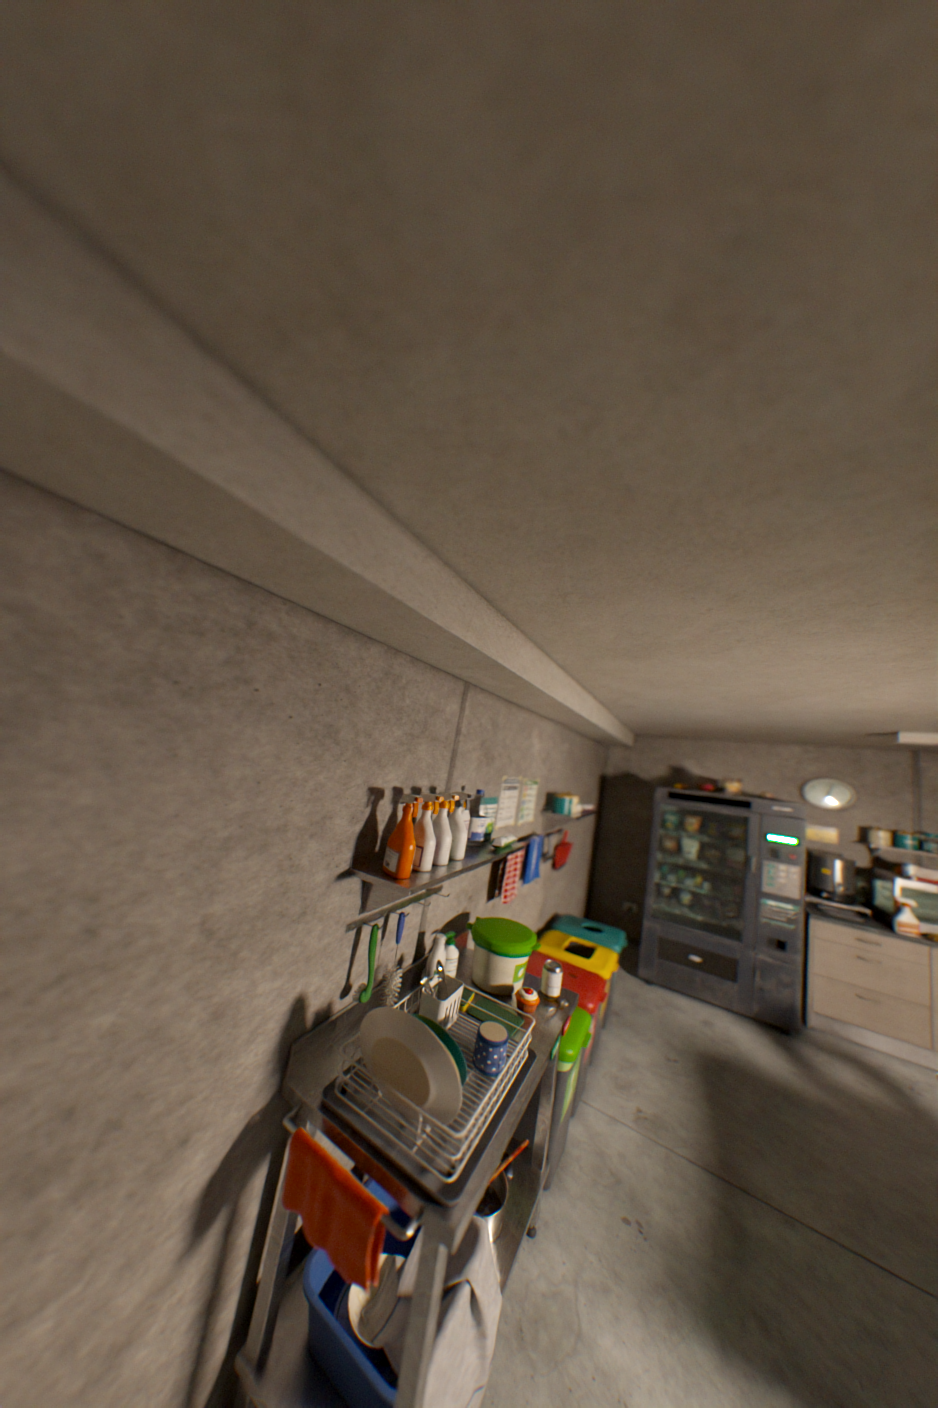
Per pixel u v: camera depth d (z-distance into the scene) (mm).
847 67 222
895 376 380
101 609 554
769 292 326
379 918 1109
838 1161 1549
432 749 1289
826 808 3006
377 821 1082
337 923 981
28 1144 528
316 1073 898
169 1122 677
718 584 809
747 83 231
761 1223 1298
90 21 234
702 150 257
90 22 234
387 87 246
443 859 1110
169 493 474
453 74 238
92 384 351
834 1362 997
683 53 223
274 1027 845
